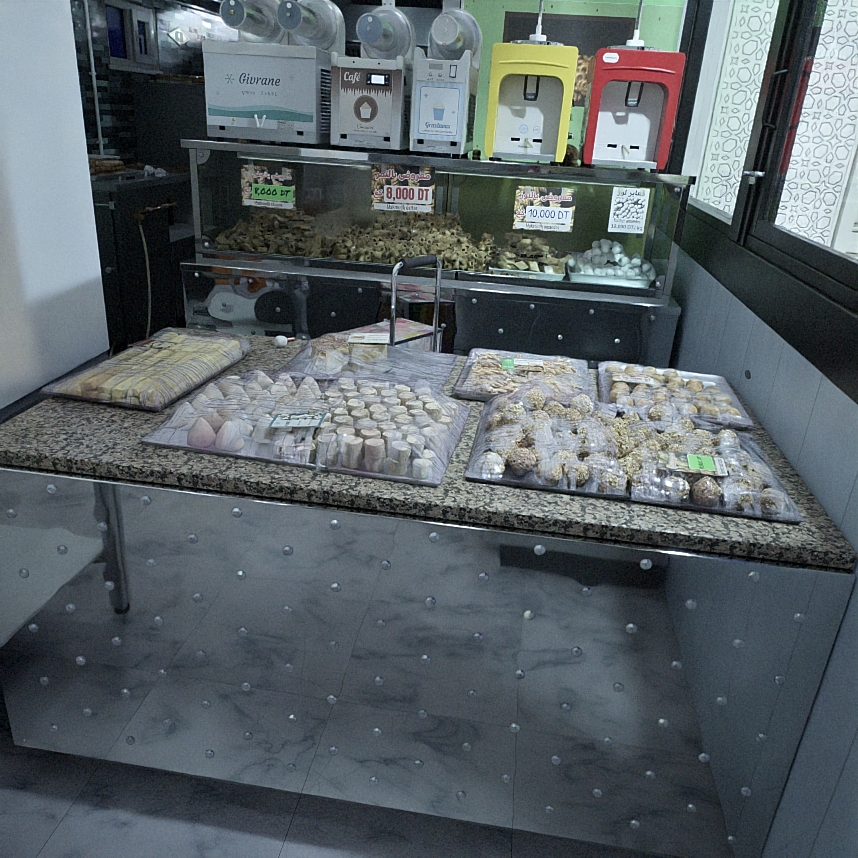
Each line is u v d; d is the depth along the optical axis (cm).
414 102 258.9
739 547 125.6
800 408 155.9
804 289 161.0
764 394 178.9
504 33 333.4
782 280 175.3
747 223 210.2
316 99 264.7
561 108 254.7
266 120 268.7
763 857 149.2
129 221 426.7
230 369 189.9
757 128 207.7
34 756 178.4
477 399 179.4
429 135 262.7
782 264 179.9
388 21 279.8
